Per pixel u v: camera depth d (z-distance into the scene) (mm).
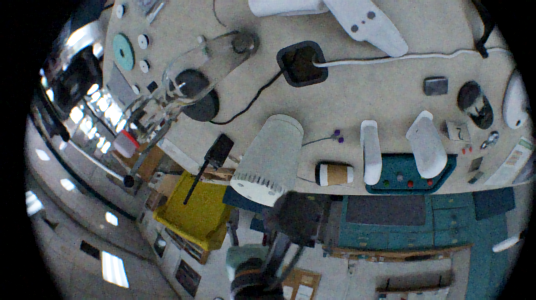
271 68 244
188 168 909
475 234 544
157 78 312
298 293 1551
